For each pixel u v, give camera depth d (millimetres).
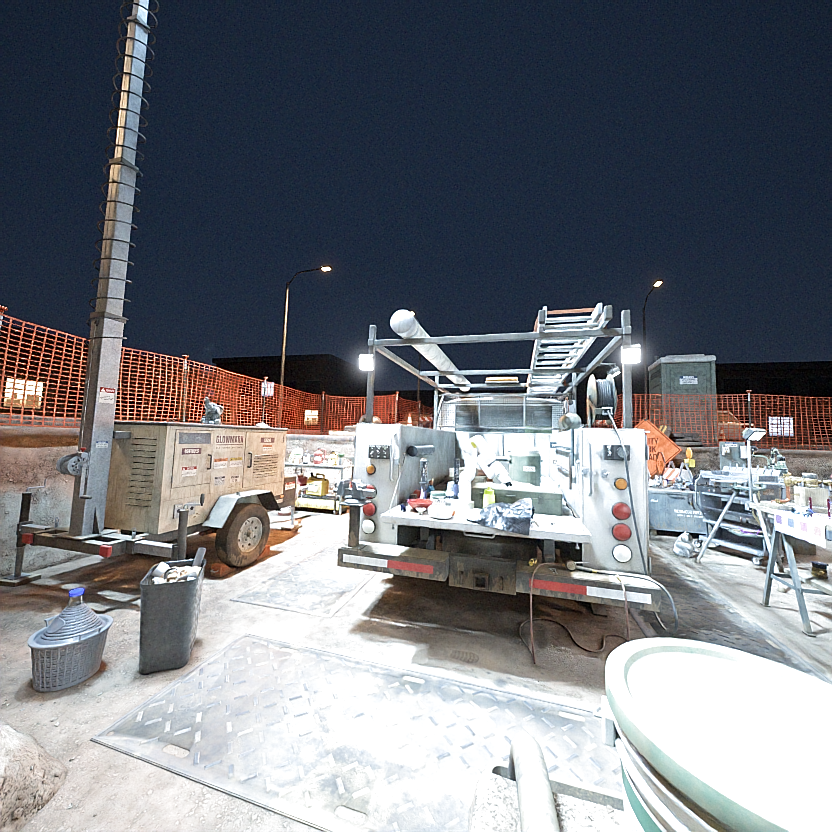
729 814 254
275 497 4317
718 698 365
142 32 3203
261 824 1239
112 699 1788
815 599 3244
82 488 2729
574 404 4171
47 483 3742
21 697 1783
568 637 2483
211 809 1283
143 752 1495
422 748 1552
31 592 2907
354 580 3337
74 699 1780
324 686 1920
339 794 1346
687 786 275
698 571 3873
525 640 2430
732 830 260
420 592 3133
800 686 387
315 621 2593
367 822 1251
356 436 2802
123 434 3029
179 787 1359
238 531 3488
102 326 2903
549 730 1674
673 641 456
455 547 2710
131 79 3117
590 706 1839
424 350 3217
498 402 5011
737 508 4686
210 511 3406
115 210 2999
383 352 3091
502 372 3925
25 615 2553
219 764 1451
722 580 3632
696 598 3173
